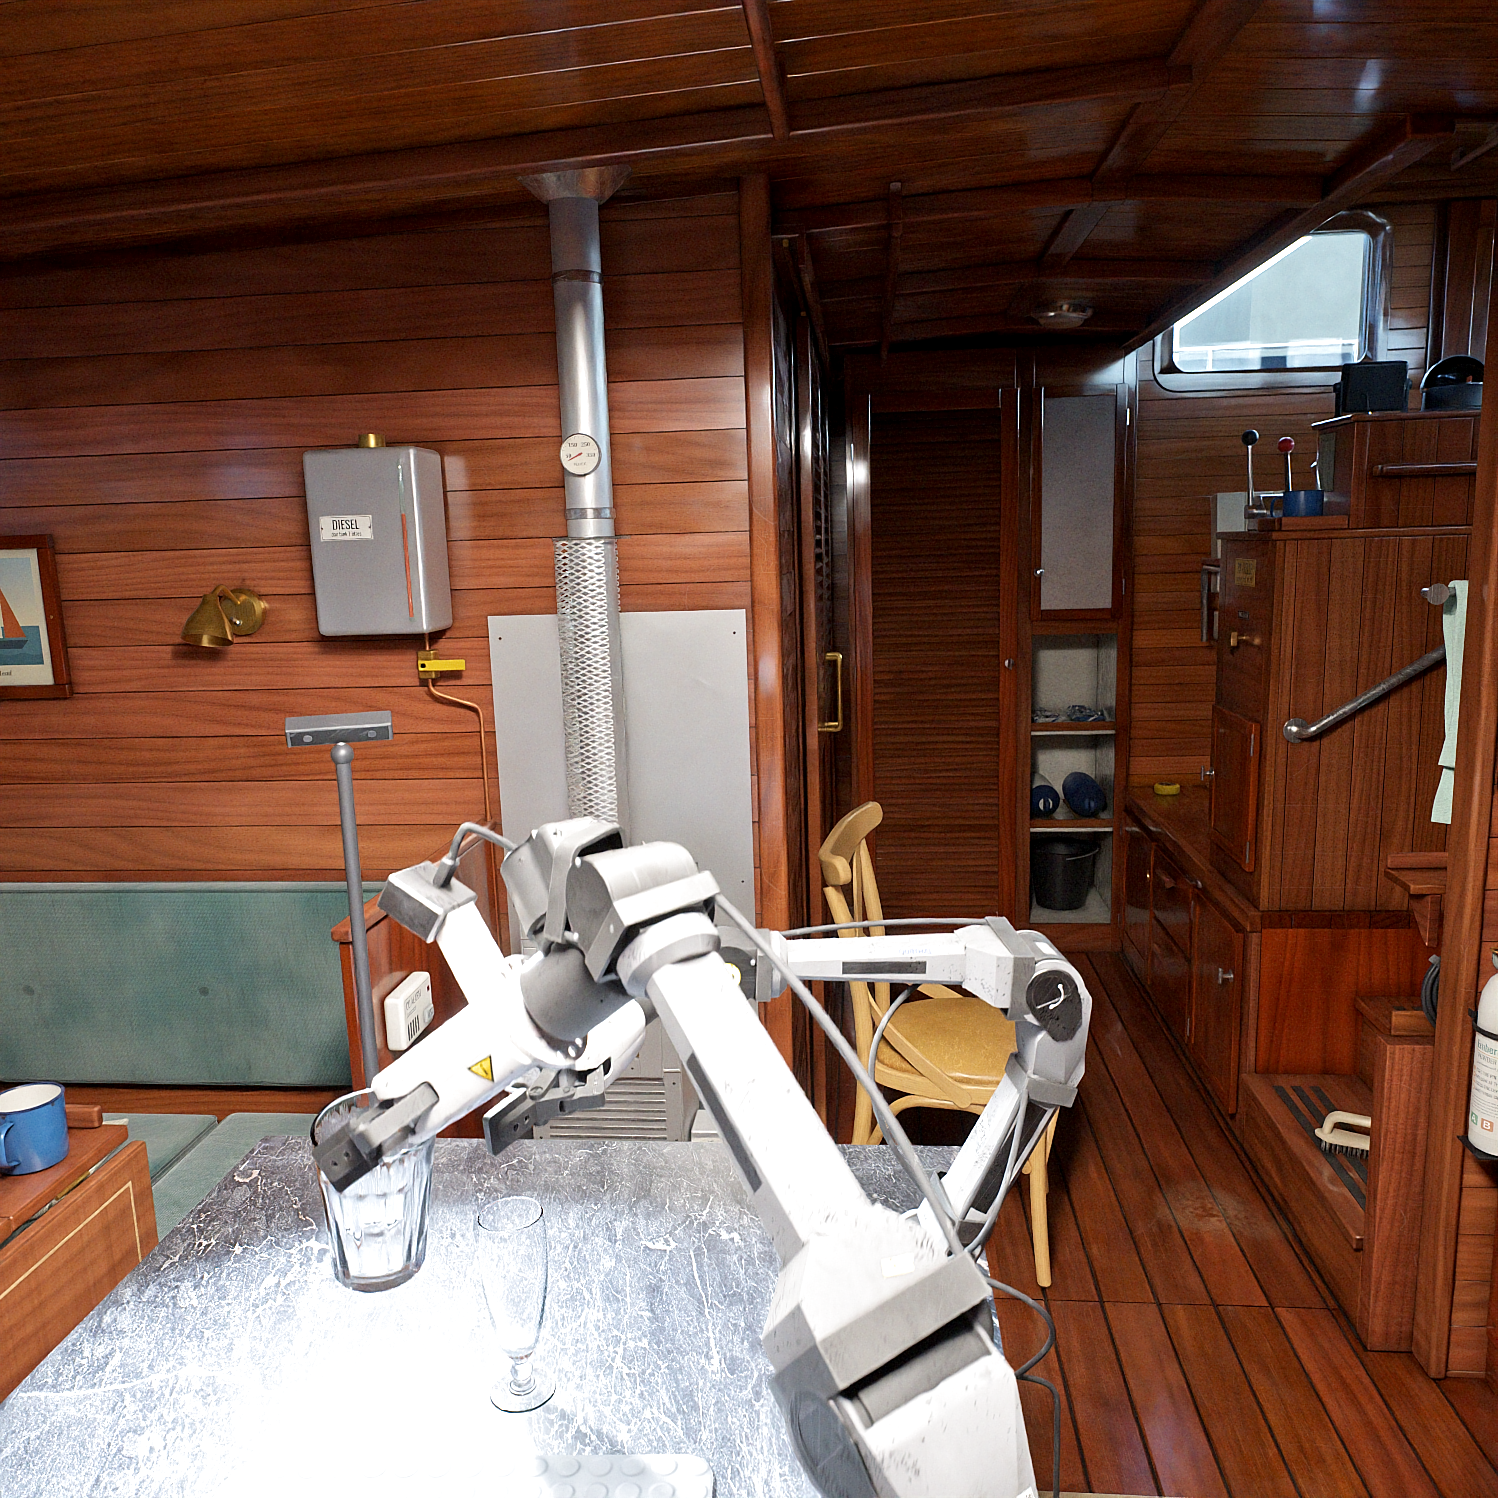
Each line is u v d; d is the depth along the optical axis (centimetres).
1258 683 282.1
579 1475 101.0
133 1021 234.9
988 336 396.6
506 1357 116.6
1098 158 208.5
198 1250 136.2
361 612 208.8
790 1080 58.7
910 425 402.5
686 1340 118.2
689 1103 211.9
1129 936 410.2
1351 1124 262.1
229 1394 112.7
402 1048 174.8
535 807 224.6
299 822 231.2
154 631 227.1
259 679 226.8
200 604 211.9
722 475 211.7
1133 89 164.6
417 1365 115.9
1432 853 212.5
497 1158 154.5
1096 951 430.7
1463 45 157.8
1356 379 268.6
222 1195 147.8
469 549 218.5
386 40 139.2
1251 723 281.4
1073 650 461.5
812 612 277.3
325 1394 112.3
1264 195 216.5
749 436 209.0
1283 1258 248.1
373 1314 123.8
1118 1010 377.7
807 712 281.6
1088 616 407.9
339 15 132.0
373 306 212.3
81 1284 150.6
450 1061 69.2
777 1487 99.6
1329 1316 229.6
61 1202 149.1
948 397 399.6
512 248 208.3
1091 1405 208.4
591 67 151.8
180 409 219.0
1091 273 285.4
